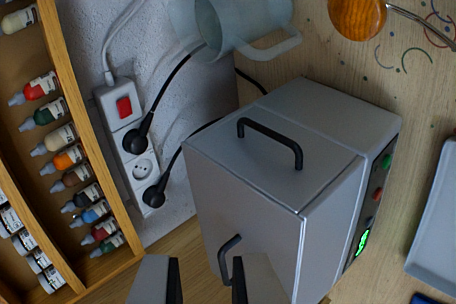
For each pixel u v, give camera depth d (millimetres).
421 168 411
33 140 424
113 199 477
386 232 515
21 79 381
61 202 492
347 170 320
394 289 558
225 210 378
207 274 610
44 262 445
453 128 348
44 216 476
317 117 396
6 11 328
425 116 374
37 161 440
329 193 299
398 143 425
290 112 409
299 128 382
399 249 507
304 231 291
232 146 366
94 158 431
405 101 388
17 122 397
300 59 488
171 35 534
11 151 403
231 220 379
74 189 502
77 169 453
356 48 407
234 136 379
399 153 431
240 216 357
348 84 445
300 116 401
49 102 390
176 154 566
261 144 364
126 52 489
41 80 363
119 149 499
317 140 362
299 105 420
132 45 492
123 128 491
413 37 337
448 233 410
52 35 328
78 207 472
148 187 570
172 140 622
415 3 313
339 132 370
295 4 442
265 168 334
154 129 584
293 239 301
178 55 559
